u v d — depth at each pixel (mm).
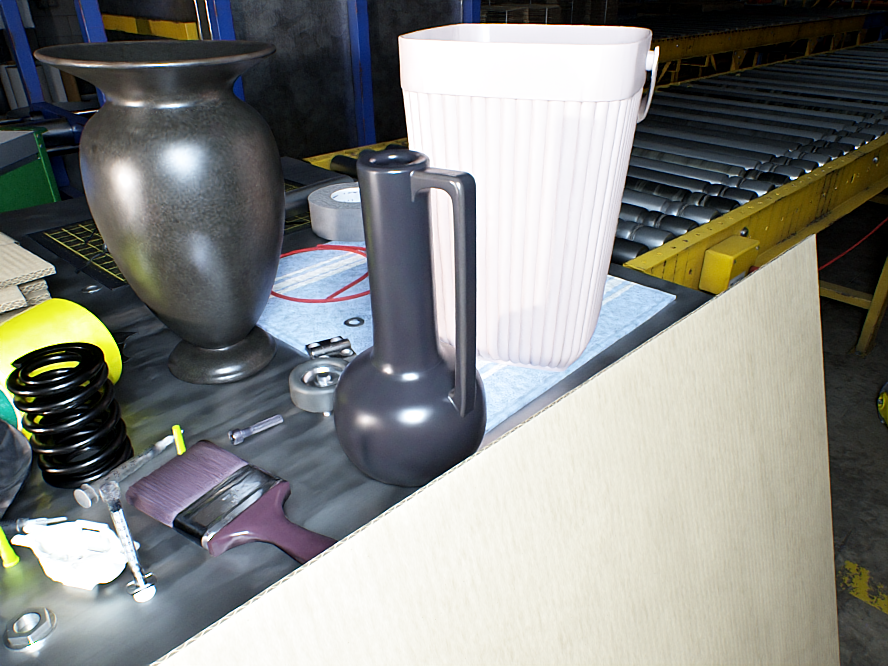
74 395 478
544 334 617
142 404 612
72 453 543
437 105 536
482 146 539
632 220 1111
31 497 504
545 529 436
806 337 721
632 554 511
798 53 7294
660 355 519
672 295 808
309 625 318
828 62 2938
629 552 508
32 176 2022
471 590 393
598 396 466
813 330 733
